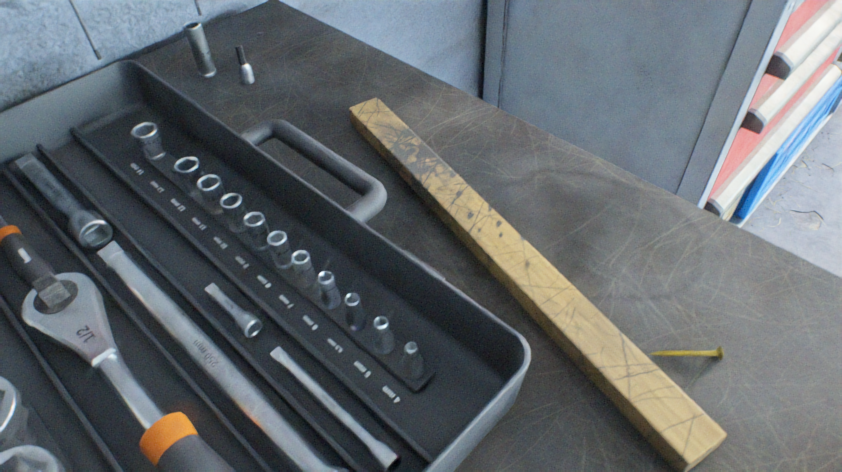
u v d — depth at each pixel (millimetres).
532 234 415
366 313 368
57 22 552
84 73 592
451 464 284
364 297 377
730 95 794
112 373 324
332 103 529
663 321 363
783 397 327
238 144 429
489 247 387
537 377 340
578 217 424
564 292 360
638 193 439
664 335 356
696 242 405
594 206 431
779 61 768
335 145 489
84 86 488
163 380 342
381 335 331
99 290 388
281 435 298
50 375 335
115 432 322
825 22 828
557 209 431
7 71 542
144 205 441
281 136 444
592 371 332
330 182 459
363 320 351
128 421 326
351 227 370
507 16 993
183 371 334
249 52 594
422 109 519
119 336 363
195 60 552
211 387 338
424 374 334
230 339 347
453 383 334
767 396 328
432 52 980
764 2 703
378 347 338
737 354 346
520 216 427
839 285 376
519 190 445
